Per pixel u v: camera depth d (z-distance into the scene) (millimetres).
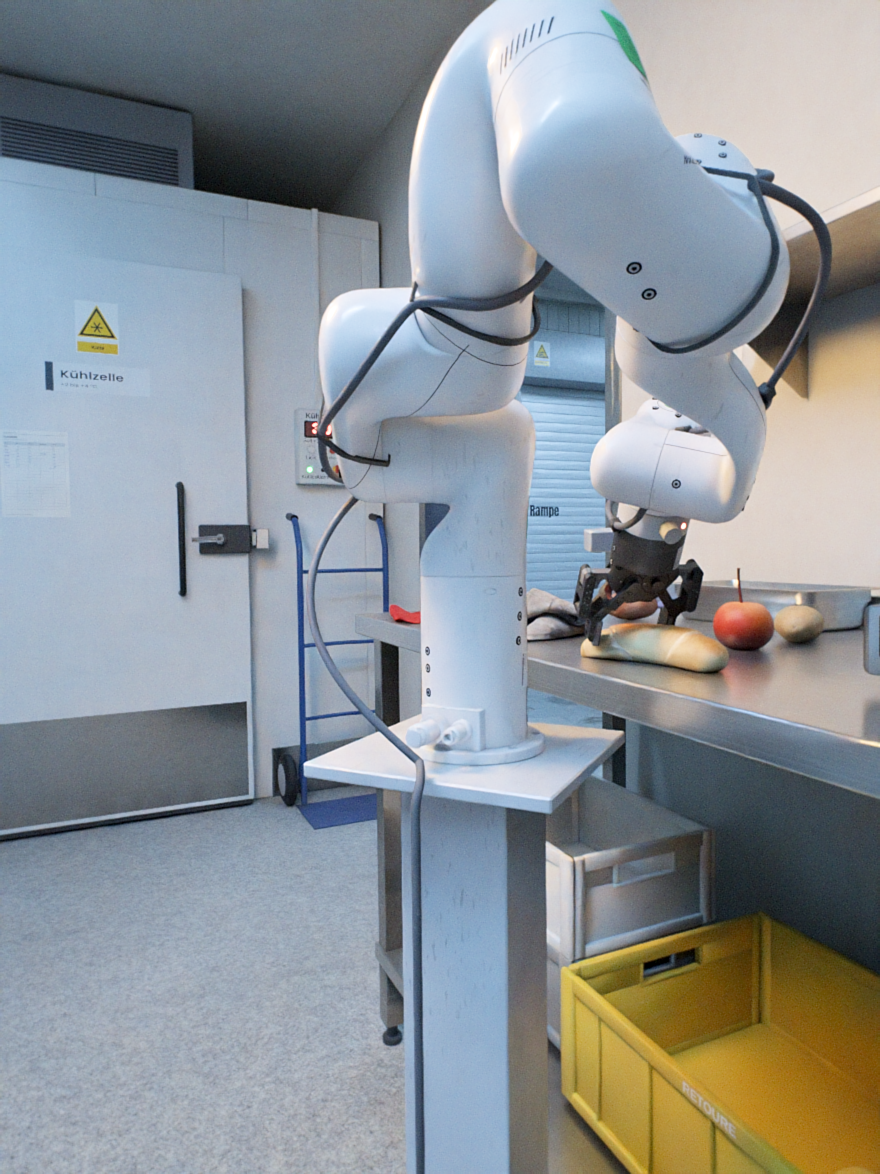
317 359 3144
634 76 376
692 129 1606
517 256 488
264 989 1779
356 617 1563
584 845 1645
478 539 641
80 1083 1473
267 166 3518
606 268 412
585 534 916
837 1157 1006
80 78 2843
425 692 677
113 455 2773
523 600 670
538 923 706
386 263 3238
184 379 2864
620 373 1840
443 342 539
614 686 794
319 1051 1558
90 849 2619
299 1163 1276
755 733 626
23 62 2746
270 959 1907
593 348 6156
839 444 1315
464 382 559
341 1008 1702
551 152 363
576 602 887
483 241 475
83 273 2711
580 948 1204
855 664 861
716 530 1579
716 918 1613
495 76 425
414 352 548
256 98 2984
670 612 891
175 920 2113
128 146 2929
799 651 967
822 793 1367
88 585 2755
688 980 1220
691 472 670
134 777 2842
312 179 3648
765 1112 1087
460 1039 661
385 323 548
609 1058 1036
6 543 2644
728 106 1516
